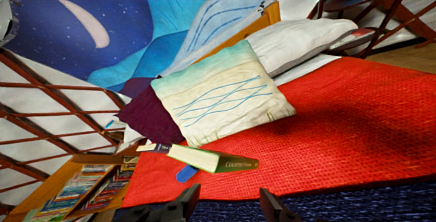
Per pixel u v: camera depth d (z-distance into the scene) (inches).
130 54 26.88
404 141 8.95
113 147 53.10
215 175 15.13
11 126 32.90
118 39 24.01
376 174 8.75
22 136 35.27
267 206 3.29
